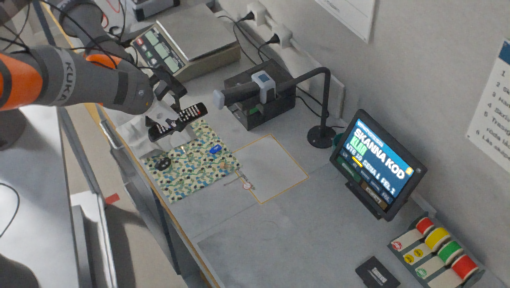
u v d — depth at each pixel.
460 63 1.261
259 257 1.545
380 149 1.507
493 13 1.118
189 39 2.013
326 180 1.716
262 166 1.754
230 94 1.403
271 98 1.478
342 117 1.842
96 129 3.076
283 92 1.820
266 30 2.043
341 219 1.623
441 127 1.421
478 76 1.231
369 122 1.529
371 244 1.568
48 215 1.669
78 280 1.533
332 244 1.569
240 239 1.583
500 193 1.339
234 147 1.807
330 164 1.757
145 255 2.560
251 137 1.834
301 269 1.520
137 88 1.340
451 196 1.516
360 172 1.564
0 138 1.838
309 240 1.578
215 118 1.892
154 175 1.734
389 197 1.496
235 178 1.719
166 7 2.280
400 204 1.477
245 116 1.801
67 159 2.938
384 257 1.541
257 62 2.077
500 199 1.349
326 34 1.698
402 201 1.471
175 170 1.746
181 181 1.717
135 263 2.534
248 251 1.558
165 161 1.752
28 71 1.073
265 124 1.872
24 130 1.895
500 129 1.236
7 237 1.620
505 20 1.101
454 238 1.578
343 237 1.584
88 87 1.242
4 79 1.007
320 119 1.884
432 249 1.505
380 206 1.521
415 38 1.355
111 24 2.237
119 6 2.236
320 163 1.760
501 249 1.431
